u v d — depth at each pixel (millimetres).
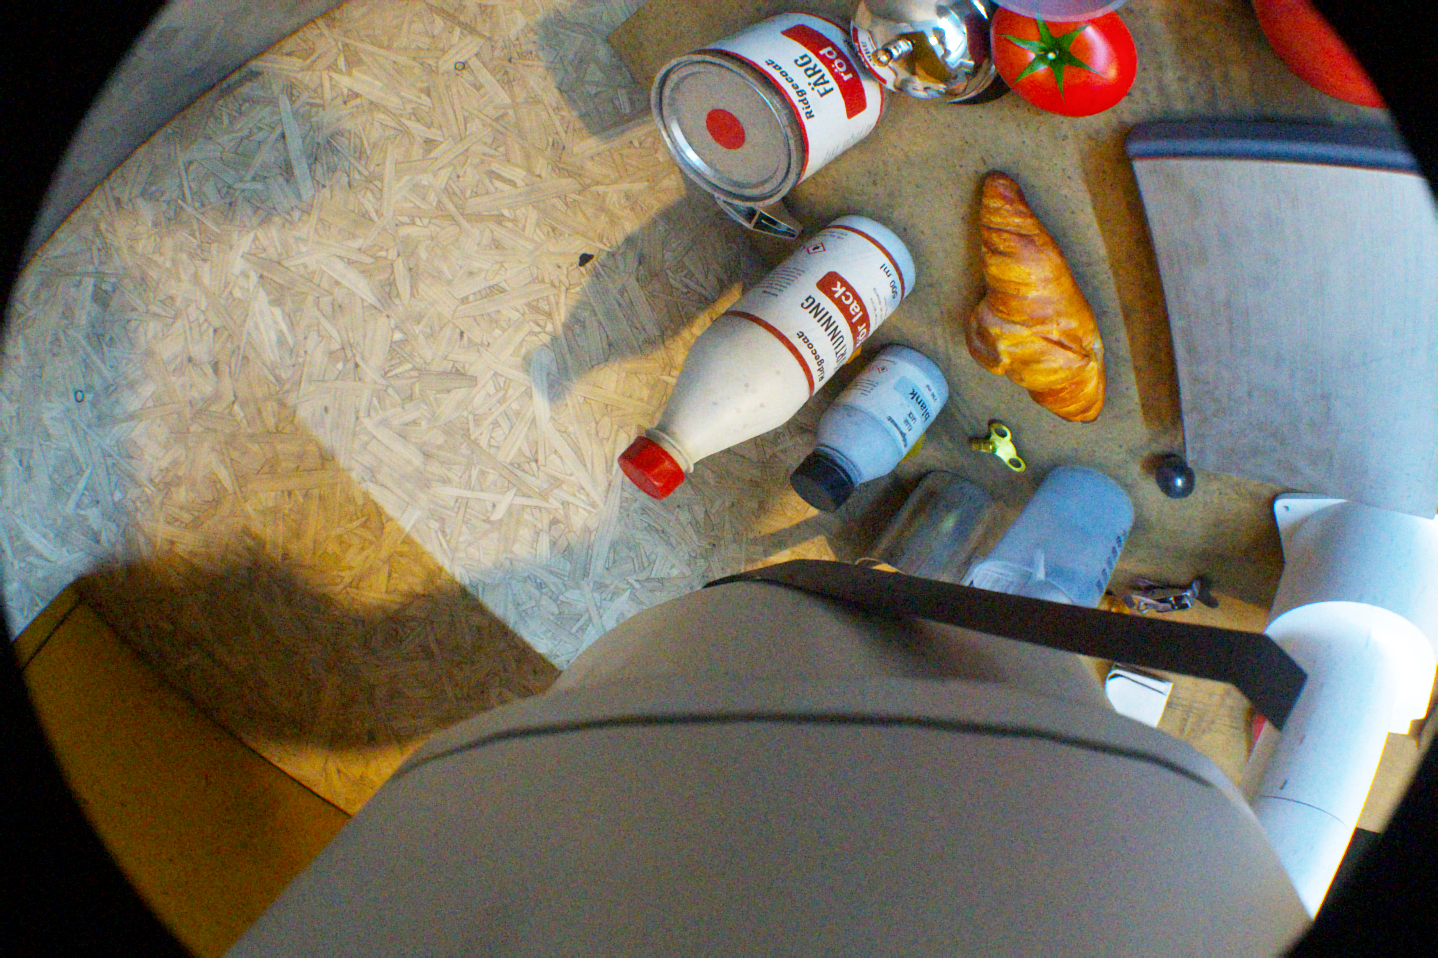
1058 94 193
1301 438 217
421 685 378
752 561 516
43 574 218
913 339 436
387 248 336
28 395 205
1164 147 188
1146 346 301
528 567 414
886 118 307
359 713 354
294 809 292
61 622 199
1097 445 383
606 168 406
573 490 426
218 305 280
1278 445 231
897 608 60
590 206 404
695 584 489
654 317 442
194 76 213
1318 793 172
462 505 385
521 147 371
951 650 59
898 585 67
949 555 488
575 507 428
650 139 420
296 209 298
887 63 218
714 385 325
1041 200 284
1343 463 204
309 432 325
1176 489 326
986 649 60
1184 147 181
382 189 326
